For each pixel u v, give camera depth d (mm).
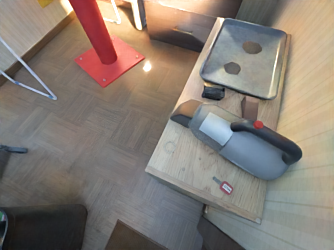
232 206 358
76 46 1403
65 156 985
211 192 372
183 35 1219
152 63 1293
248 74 512
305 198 262
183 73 1241
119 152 988
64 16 1486
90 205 866
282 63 501
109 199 877
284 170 302
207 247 691
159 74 1242
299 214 261
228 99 478
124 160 966
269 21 1081
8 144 1028
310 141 299
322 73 341
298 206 269
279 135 272
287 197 301
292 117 385
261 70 518
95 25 986
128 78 1233
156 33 1308
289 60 527
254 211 353
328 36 371
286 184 317
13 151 931
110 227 821
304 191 269
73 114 1110
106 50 1163
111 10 1618
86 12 907
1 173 951
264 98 449
